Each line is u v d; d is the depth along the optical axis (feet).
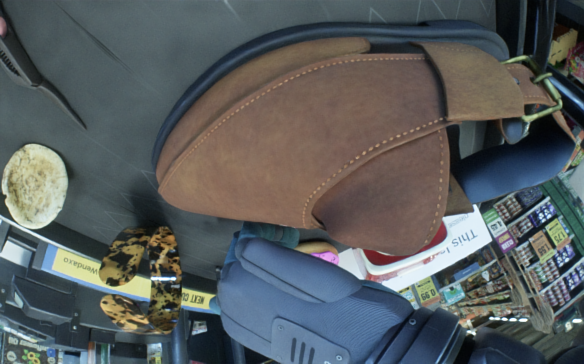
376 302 0.295
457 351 0.203
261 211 0.360
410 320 0.262
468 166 0.369
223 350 2.037
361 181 0.276
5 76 0.207
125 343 1.561
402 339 0.241
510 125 0.261
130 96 0.378
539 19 0.298
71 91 0.314
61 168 0.404
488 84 0.237
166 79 0.379
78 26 0.233
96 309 1.034
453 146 0.418
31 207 0.351
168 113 0.437
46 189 0.380
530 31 0.348
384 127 0.247
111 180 0.523
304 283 0.330
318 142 0.271
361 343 0.268
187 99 0.382
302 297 0.331
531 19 0.319
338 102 0.264
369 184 0.270
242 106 0.306
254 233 0.431
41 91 0.264
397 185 0.251
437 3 0.343
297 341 0.312
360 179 0.276
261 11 0.328
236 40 0.360
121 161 0.489
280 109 0.285
